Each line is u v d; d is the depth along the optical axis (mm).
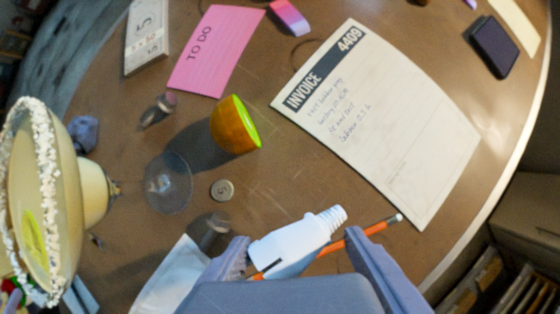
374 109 184
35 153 59
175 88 200
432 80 168
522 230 682
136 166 224
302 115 193
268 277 128
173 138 213
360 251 106
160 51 180
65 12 904
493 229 969
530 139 644
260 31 178
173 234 236
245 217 222
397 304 64
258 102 197
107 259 260
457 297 1051
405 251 211
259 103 197
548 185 563
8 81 1052
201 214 227
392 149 190
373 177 198
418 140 184
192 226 231
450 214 197
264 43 181
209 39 182
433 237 204
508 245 875
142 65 187
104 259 261
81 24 971
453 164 183
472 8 118
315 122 193
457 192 191
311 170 206
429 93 171
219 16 174
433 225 202
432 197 194
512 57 119
